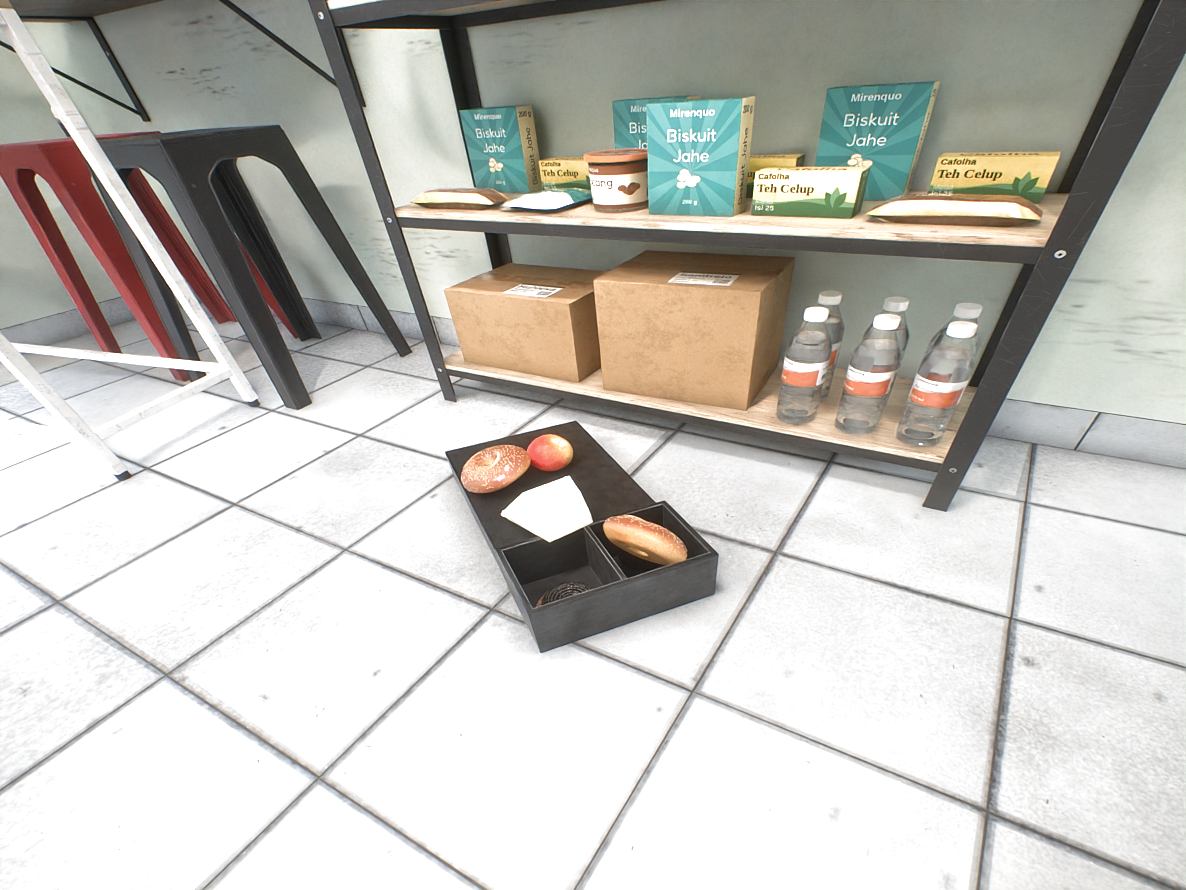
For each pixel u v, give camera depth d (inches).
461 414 52.75
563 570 34.51
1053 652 28.19
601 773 24.79
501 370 50.02
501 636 31.29
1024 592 31.38
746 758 24.91
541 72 41.76
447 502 41.72
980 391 31.07
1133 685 26.49
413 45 44.95
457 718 27.41
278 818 24.14
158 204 66.20
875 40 32.10
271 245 61.62
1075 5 27.86
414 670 29.84
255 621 33.40
